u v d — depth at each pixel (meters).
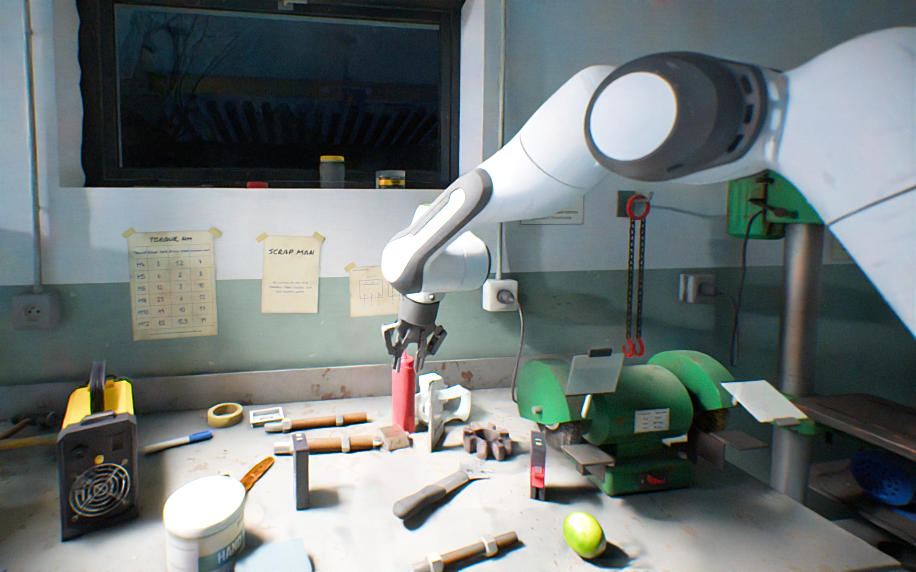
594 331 1.282
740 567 0.608
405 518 0.677
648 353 1.315
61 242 1.045
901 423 0.915
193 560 0.576
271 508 0.728
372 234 1.162
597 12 1.224
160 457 0.877
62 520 0.655
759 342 1.375
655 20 1.253
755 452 1.398
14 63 1.007
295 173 1.292
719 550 0.639
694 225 1.313
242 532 0.627
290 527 0.685
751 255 1.351
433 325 0.837
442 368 1.179
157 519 0.703
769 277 1.366
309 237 1.135
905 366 1.473
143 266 1.076
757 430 1.394
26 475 0.818
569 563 0.615
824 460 1.443
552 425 0.791
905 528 1.100
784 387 1.110
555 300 1.257
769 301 1.372
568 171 0.468
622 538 0.662
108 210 1.057
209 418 1.004
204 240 1.095
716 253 1.331
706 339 1.344
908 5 1.387
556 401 0.753
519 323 1.243
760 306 1.368
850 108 0.265
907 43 0.256
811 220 1.020
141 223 1.071
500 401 1.127
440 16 1.331
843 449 1.453
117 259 1.067
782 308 1.116
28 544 0.651
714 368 0.801
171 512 0.601
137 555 0.630
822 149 0.279
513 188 0.510
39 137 1.025
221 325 1.115
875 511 1.161
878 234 0.260
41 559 0.623
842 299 1.415
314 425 0.984
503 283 1.178
